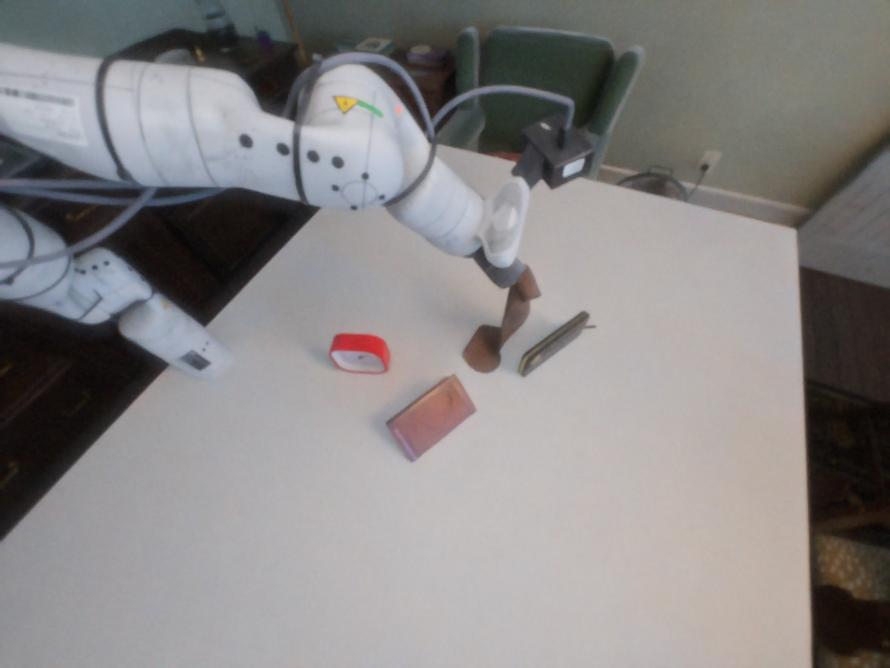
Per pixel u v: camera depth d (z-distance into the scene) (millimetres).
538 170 353
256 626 526
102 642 524
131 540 597
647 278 837
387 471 636
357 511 603
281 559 571
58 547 597
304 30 2101
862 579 793
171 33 1615
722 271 836
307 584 551
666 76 1543
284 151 212
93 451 688
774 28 1291
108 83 184
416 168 296
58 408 1306
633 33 1477
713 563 536
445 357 754
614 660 484
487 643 501
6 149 1139
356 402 710
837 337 1637
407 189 287
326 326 814
